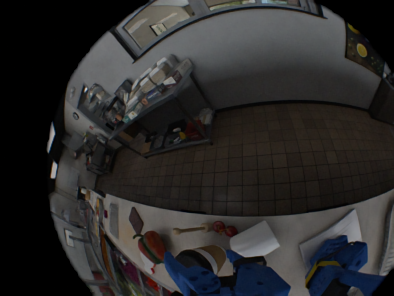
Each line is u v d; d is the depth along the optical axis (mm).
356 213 145
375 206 128
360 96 790
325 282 63
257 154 1283
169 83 712
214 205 1224
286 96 1304
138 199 1609
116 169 2326
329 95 1072
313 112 1259
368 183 752
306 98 1255
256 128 1401
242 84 1212
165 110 1553
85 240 480
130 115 796
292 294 132
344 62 492
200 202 1278
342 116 1107
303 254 160
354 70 492
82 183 2100
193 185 1376
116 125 997
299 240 181
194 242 235
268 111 1446
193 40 626
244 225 223
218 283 52
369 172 777
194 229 182
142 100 773
